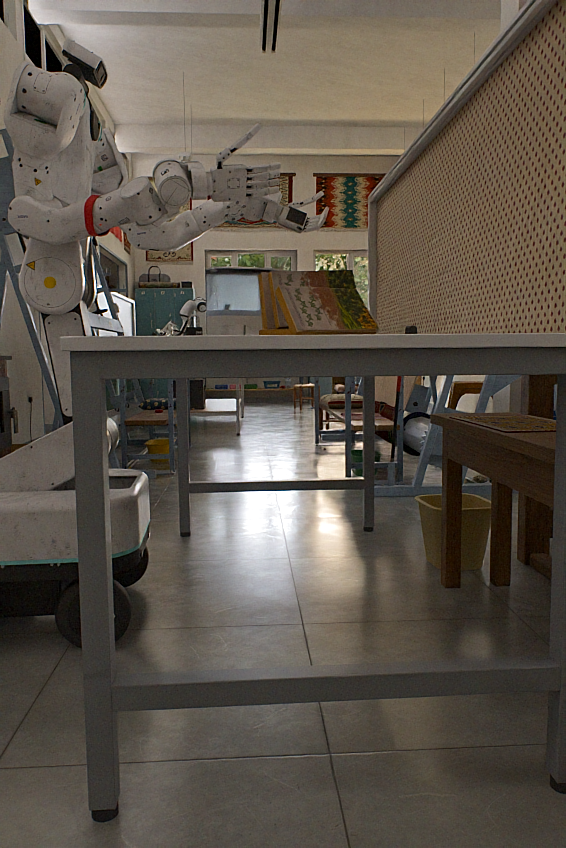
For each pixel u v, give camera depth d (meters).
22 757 1.223
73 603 1.650
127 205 1.541
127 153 10.171
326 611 1.910
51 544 1.612
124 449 4.201
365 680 1.060
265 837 1.014
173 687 1.037
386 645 1.682
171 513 3.133
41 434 5.730
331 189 10.741
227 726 1.320
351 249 10.912
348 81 7.804
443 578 2.103
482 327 1.544
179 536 2.728
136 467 4.464
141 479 1.925
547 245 1.216
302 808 1.078
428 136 1.873
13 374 5.066
